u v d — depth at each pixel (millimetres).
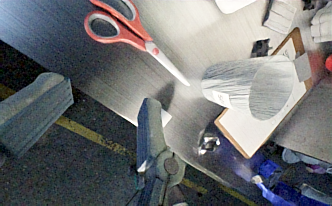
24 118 51
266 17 271
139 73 216
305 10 308
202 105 280
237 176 402
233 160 372
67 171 1104
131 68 210
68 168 1100
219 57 262
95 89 200
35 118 58
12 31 153
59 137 1012
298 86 376
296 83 368
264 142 402
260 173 419
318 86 411
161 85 235
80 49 180
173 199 766
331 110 357
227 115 308
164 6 202
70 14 167
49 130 970
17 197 1026
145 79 222
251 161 406
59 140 1018
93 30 179
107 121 1105
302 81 367
